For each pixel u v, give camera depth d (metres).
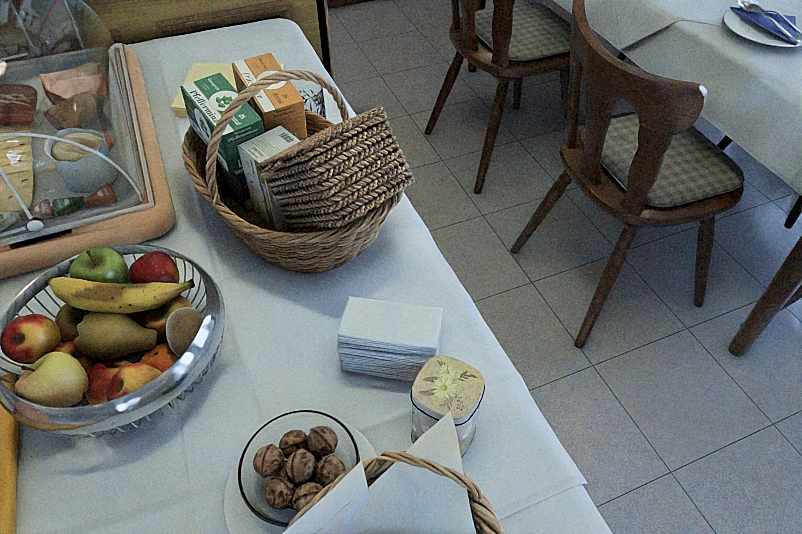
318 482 0.611
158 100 1.175
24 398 0.629
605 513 1.380
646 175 1.296
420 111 2.475
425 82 2.626
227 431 0.706
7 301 0.836
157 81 1.222
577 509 0.648
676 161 1.487
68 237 0.858
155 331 0.723
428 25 2.983
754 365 1.653
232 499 0.634
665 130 1.181
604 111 1.292
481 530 0.505
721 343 1.702
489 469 0.677
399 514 0.531
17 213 0.887
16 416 0.636
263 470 0.607
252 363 0.769
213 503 0.649
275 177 0.780
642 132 1.230
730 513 1.382
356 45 2.843
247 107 0.868
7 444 0.672
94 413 0.621
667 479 1.435
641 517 1.375
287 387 0.746
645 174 1.297
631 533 1.351
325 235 0.742
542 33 1.930
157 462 0.680
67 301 0.697
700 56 1.389
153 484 0.663
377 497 0.524
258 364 0.768
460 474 0.495
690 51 1.414
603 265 1.901
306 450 0.626
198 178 0.877
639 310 1.780
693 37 1.395
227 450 0.690
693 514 1.380
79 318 0.740
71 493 0.656
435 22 3.005
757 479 1.436
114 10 1.287
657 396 1.586
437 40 2.881
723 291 1.832
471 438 0.688
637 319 1.758
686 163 1.484
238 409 0.725
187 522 0.636
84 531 0.628
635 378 1.623
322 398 0.736
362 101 2.522
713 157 1.502
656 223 1.395
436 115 2.289
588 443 1.496
